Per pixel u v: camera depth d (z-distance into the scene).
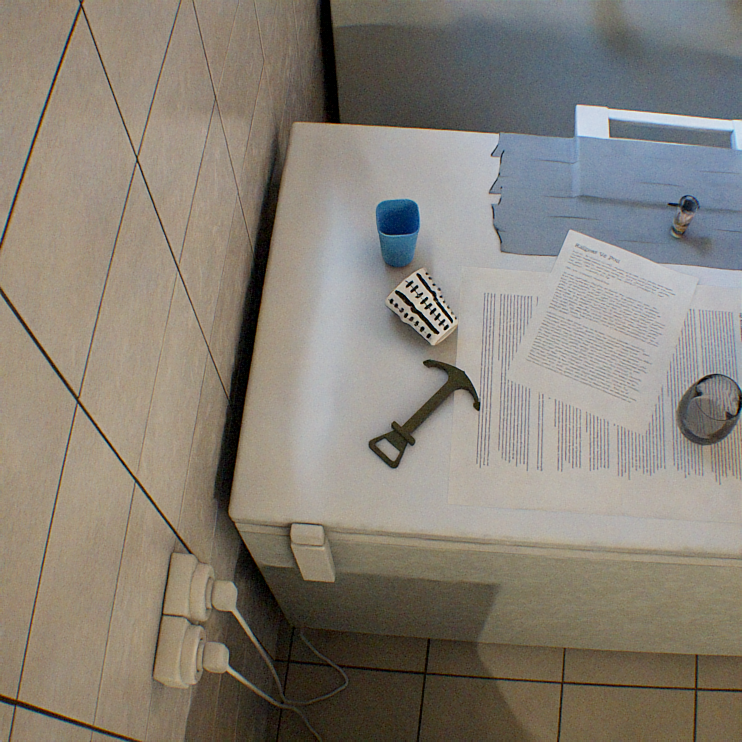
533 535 1.294
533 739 1.980
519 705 2.011
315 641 2.078
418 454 1.346
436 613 1.774
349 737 1.989
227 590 1.131
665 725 1.983
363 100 2.218
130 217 0.896
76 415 0.794
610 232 1.494
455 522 1.303
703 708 1.996
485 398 1.380
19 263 0.657
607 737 1.977
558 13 1.915
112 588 0.914
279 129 1.660
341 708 2.016
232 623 1.547
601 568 1.395
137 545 0.992
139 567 1.003
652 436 1.350
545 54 2.027
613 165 1.541
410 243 1.407
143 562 1.017
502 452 1.344
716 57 1.972
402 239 1.392
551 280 1.460
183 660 1.080
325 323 1.436
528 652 2.060
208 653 1.099
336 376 1.399
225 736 1.532
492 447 1.348
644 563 1.356
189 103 1.067
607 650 2.057
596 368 1.396
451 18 1.959
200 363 1.221
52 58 0.678
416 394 1.384
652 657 2.047
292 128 1.596
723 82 2.037
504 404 1.375
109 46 0.793
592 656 2.052
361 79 2.154
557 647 2.063
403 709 2.013
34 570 0.717
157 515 1.063
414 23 1.982
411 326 1.396
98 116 0.786
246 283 1.481
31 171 0.663
